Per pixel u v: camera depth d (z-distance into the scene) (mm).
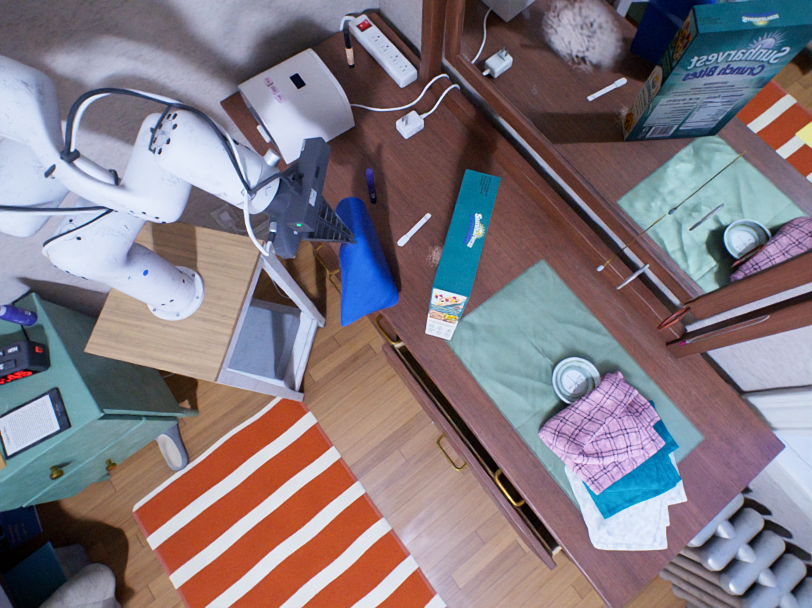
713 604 1139
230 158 504
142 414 1273
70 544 1532
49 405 1049
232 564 1512
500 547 1538
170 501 1565
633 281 873
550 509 799
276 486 1581
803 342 723
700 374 868
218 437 1633
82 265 657
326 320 1758
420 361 872
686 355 842
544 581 1511
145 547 1531
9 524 1544
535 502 803
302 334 1585
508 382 861
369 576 1505
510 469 818
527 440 831
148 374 1443
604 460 748
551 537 1049
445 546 1538
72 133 466
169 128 477
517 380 862
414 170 989
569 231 927
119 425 1190
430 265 927
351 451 1622
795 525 1052
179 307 918
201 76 1016
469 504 1576
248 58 1056
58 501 1570
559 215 922
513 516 990
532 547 1009
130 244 716
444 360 873
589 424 778
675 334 845
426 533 1549
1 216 592
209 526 1544
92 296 1374
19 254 1088
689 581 1185
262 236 1674
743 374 885
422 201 968
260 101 924
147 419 1292
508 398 852
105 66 870
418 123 993
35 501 1241
